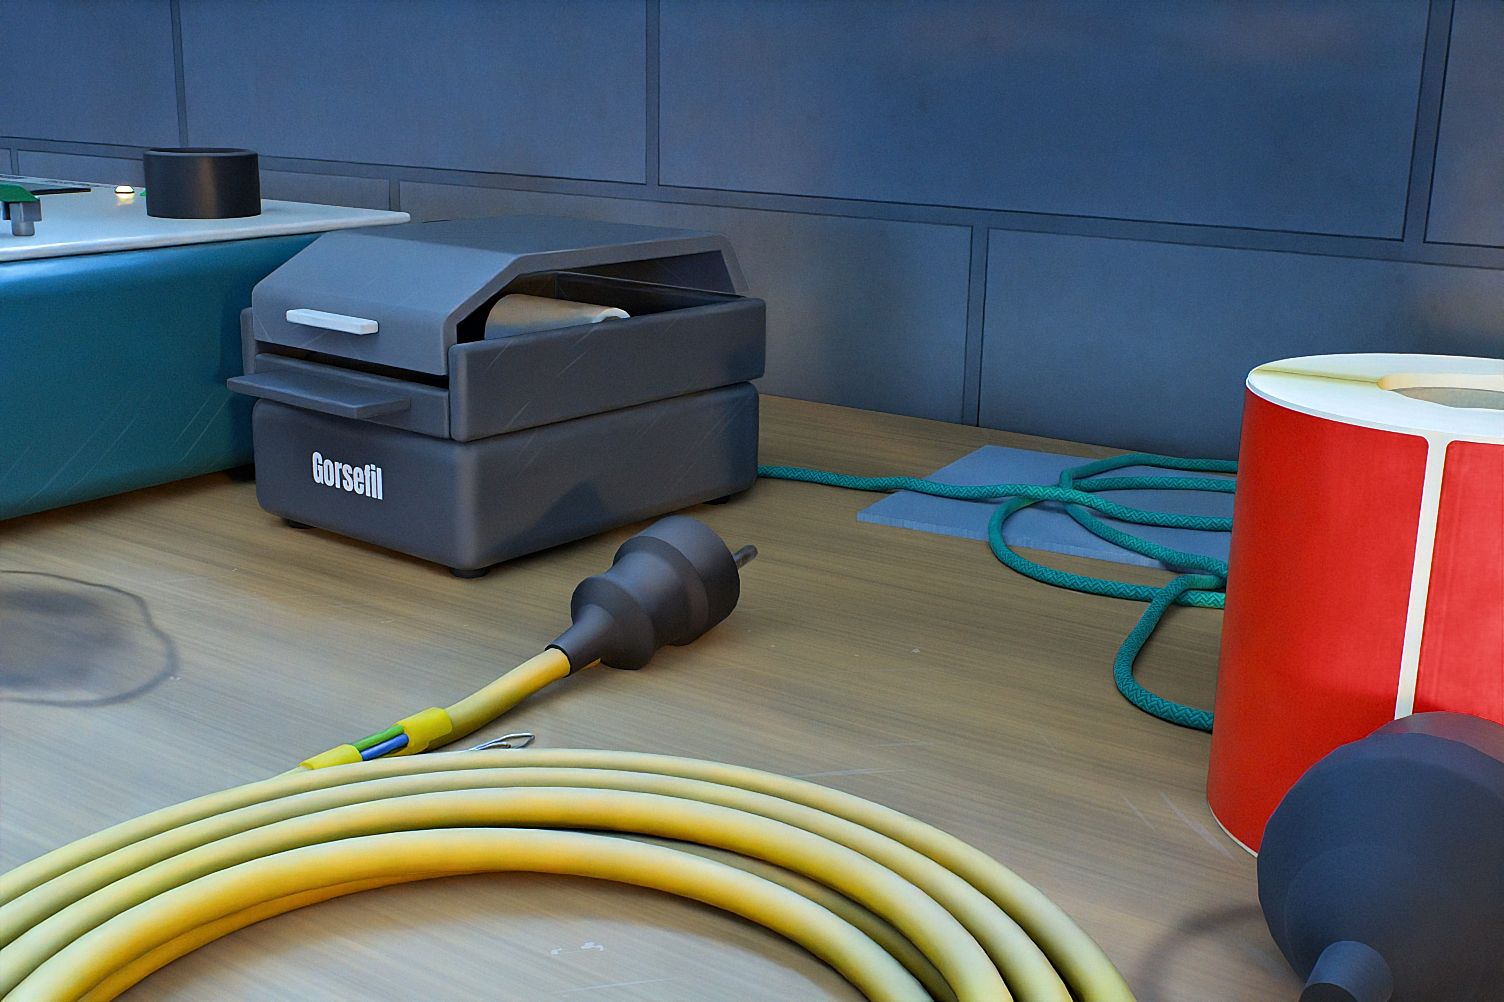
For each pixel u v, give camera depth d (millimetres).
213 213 701
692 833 357
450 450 548
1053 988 292
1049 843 384
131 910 312
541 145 951
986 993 290
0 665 481
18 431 591
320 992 318
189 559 583
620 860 351
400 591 553
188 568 573
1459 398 390
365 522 581
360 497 580
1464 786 292
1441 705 341
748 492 687
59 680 470
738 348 645
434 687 471
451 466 548
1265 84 716
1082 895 360
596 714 454
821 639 516
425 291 556
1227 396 753
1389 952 275
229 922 333
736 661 495
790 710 459
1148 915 353
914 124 814
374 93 1018
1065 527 632
